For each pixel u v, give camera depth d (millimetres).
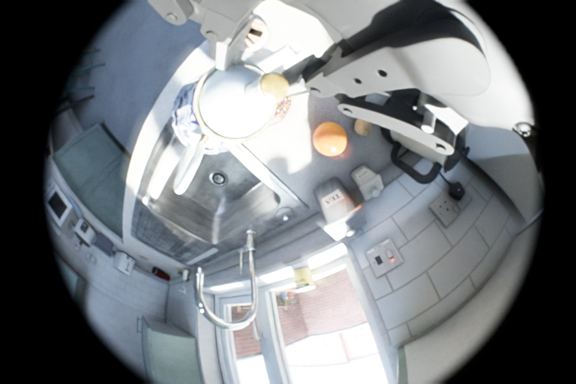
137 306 404
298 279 426
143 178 279
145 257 592
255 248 468
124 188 684
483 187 162
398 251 279
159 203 401
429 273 193
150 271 801
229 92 66
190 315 503
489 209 124
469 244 145
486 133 111
